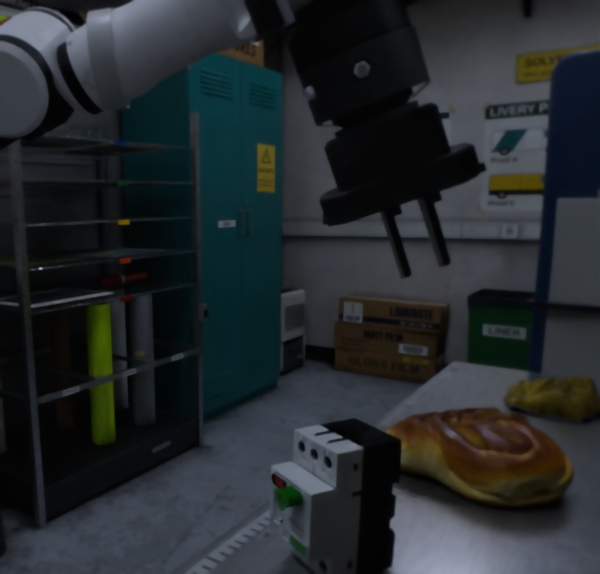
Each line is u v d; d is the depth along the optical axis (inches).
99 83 18.82
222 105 118.19
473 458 18.24
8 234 104.90
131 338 106.67
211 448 112.53
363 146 17.41
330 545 14.15
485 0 131.39
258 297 136.42
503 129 133.87
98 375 98.39
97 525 85.80
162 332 124.19
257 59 130.77
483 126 136.55
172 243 118.50
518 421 20.33
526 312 123.06
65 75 19.09
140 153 109.99
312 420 125.54
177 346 113.70
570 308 30.32
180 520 86.61
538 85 127.71
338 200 18.05
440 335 147.31
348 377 156.00
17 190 75.95
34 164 107.41
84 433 106.85
